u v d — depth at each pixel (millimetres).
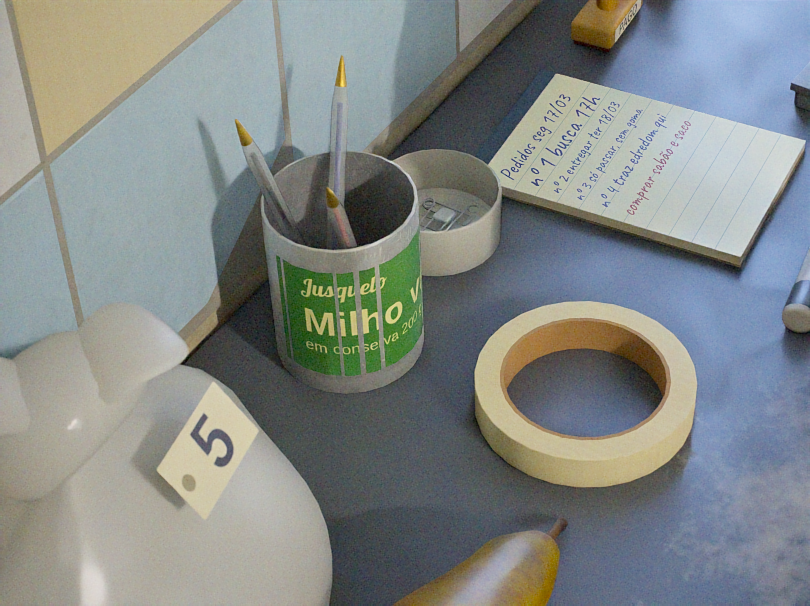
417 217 838
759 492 819
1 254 734
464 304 916
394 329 855
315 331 848
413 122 1026
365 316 840
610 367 880
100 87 753
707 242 932
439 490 828
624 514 813
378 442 850
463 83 1050
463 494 825
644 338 867
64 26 718
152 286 841
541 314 881
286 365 884
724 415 854
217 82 827
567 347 889
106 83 755
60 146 745
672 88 1039
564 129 1004
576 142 995
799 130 1007
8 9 687
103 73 751
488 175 950
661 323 901
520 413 834
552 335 881
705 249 931
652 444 818
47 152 738
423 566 796
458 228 913
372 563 799
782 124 1011
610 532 806
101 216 786
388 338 856
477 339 897
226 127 848
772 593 778
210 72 819
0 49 689
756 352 884
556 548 766
